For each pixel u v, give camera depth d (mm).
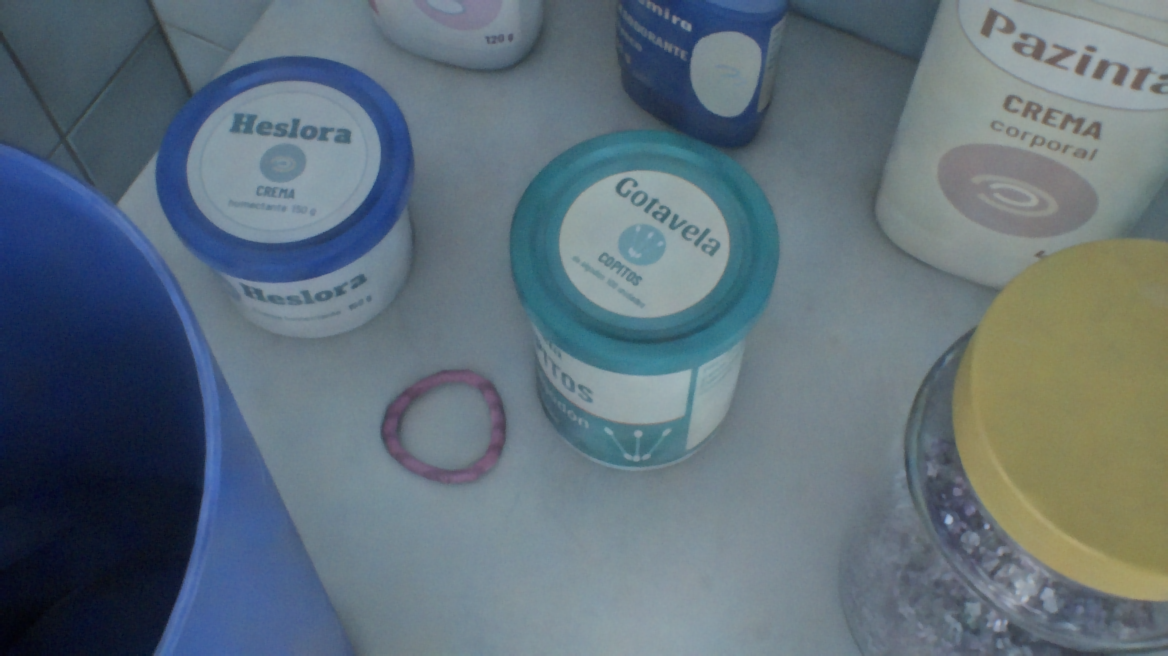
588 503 415
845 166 468
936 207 418
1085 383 277
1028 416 274
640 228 357
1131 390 276
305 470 421
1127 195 383
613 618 399
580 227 357
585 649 395
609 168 365
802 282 448
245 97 417
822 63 487
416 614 400
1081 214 394
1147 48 329
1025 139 374
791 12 499
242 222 397
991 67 357
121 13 719
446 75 488
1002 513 277
